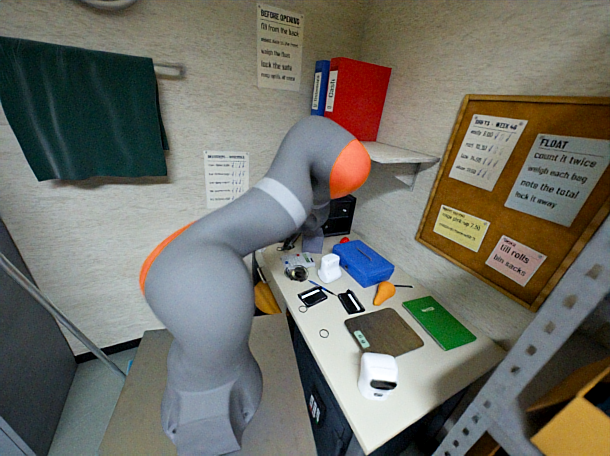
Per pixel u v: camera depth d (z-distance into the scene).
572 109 0.600
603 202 0.573
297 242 1.292
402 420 0.590
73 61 0.770
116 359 1.368
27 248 1.005
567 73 0.608
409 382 0.675
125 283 1.251
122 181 1.046
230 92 1.075
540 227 0.682
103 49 0.847
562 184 0.630
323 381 0.823
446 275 0.971
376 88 1.076
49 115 0.802
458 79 0.839
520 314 0.761
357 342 0.754
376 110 1.129
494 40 0.734
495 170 0.761
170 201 1.169
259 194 0.470
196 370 0.429
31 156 0.833
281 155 0.527
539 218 0.682
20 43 0.710
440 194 0.939
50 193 0.959
